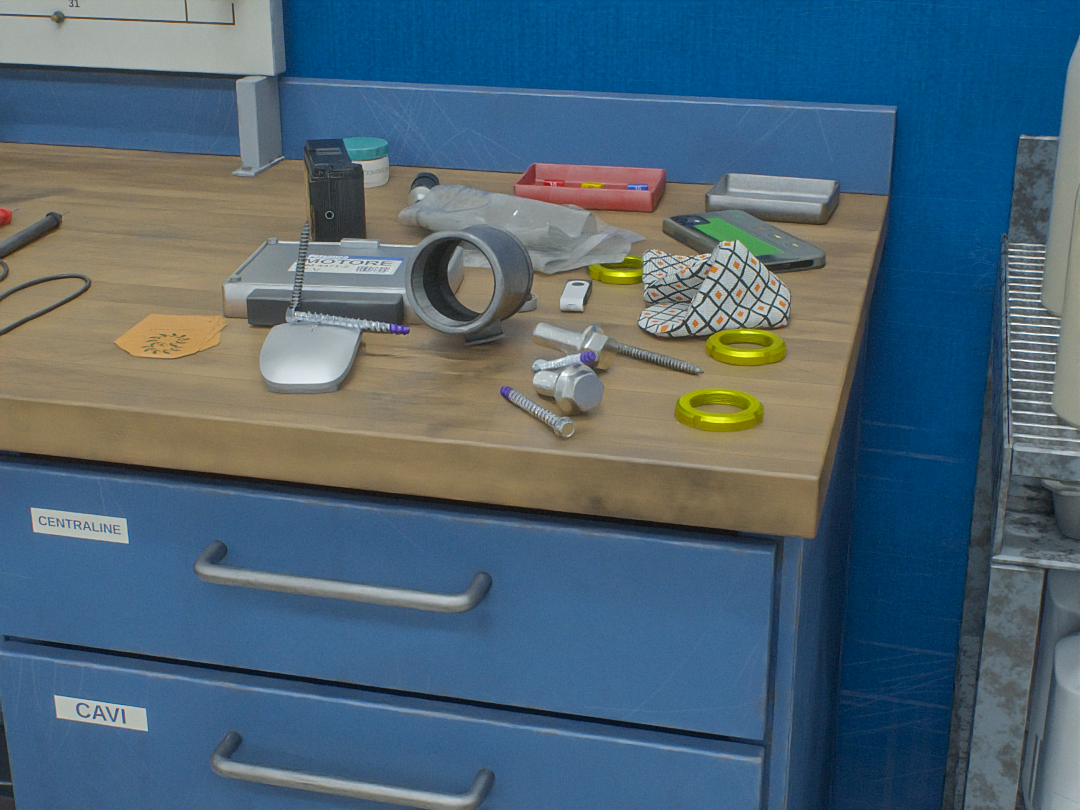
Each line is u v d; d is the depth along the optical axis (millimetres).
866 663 1742
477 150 1615
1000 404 1175
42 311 1197
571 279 1248
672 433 986
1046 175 1499
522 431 989
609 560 995
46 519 1091
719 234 1361
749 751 1029
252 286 1181
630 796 1053
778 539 989
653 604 998
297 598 1063
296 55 1659
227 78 1657
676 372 1085
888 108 1512
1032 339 1285
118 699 1131
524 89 1601
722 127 1546
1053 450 1052
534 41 1592
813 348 1130
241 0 1587
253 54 1604
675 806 1047
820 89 1540
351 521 1032
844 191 1538
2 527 1103
